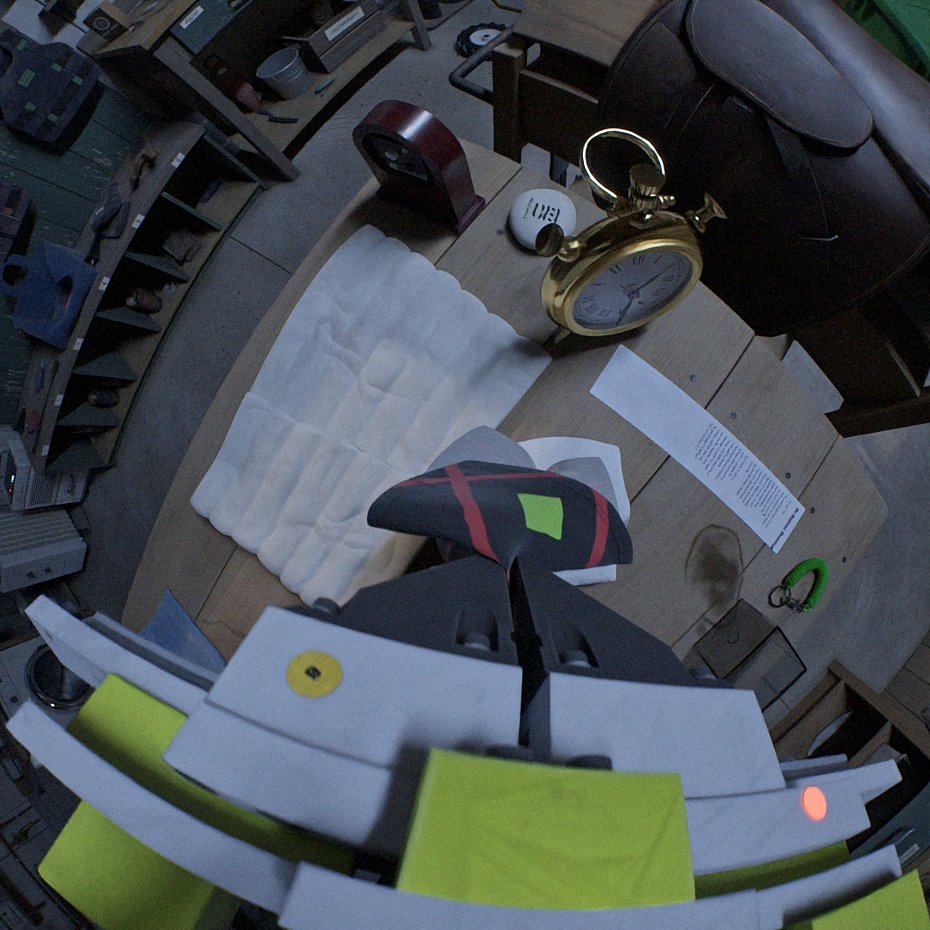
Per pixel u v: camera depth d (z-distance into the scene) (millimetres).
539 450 354
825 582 265
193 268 1304
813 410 265
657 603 339
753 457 294
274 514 423
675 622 335
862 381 305
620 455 337
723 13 97
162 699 50
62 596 1892
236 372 443
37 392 1147
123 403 1496
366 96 1086
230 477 435
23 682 1251
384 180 328
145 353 1423
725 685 52
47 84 415
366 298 376
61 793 1008
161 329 1377
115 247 939
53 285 1002
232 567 479
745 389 289
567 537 122
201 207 1269
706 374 301
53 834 1043
